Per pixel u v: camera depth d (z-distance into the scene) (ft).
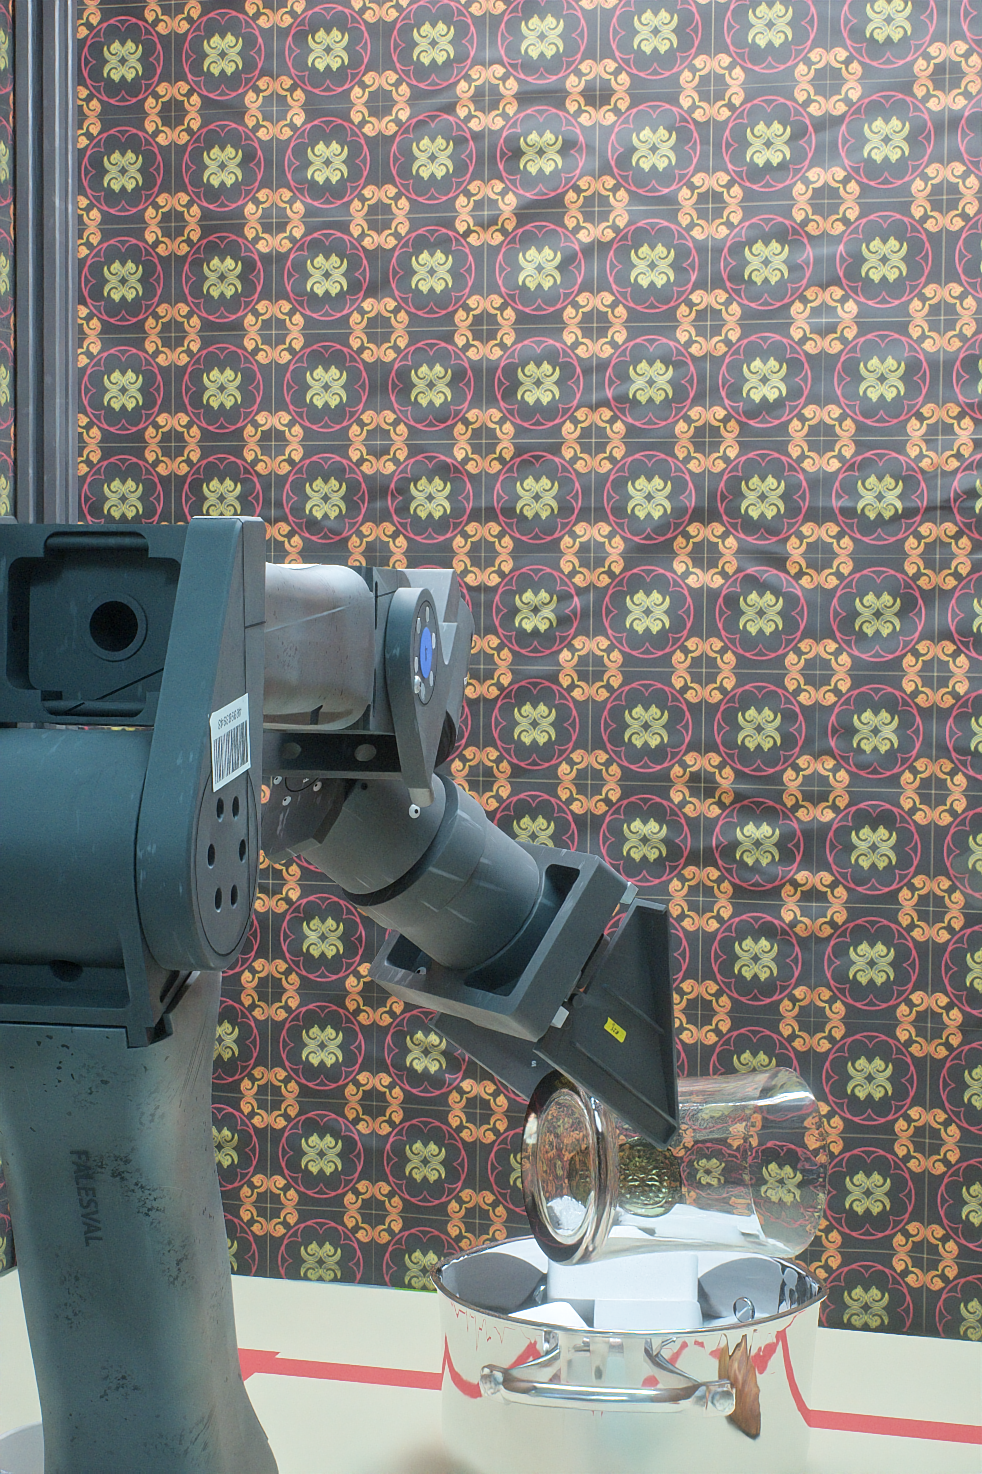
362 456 5.234
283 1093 5.342
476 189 5.129
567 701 5.125
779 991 5.042
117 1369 2.322
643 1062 3.314
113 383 5.384
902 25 4.894
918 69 4.887
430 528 5.196
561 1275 4.189
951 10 4.857
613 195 5.053
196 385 5.325
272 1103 5.348
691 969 5.099
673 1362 3.808
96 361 5.388
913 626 4.946
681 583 5.064
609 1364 3.806
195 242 5.309
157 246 5.340
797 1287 4.177
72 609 2.314
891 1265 5.028
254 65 5.249
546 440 5.110
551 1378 3.834
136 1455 2.357
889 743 4.974
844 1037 5.017
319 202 5.232
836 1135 5.029
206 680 2.138
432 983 3.291
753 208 4.979
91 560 2.310
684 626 5.067
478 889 3.186
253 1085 5.358
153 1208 2.249
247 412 5.290
